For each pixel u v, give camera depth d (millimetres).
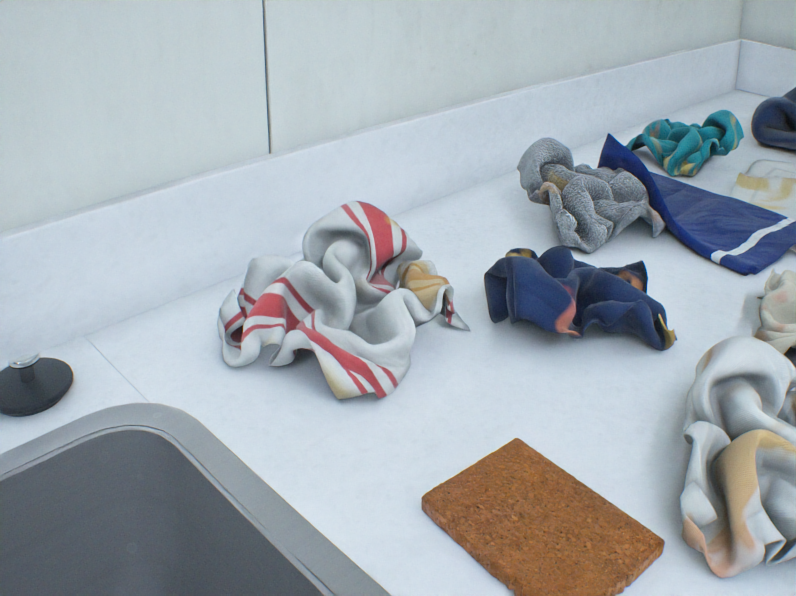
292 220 688
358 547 383
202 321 586
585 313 540
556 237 736
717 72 1296
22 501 430
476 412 486
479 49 837
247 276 559
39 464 434
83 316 561
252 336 519
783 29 1305
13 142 504
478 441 460
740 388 430
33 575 445
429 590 359
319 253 606
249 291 562
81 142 541
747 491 367
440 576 367
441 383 515
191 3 575
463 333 574
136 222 575
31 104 506
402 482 427
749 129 1119
